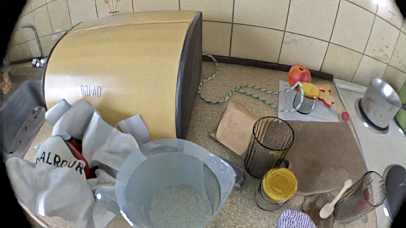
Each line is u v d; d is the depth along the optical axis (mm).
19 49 631
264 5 452
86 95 328
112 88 320
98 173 272
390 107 343
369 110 412
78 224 164
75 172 209
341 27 435
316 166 327
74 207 186
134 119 330
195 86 447
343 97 497
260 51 553
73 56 331
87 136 284
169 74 312
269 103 459
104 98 326
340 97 506
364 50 460
